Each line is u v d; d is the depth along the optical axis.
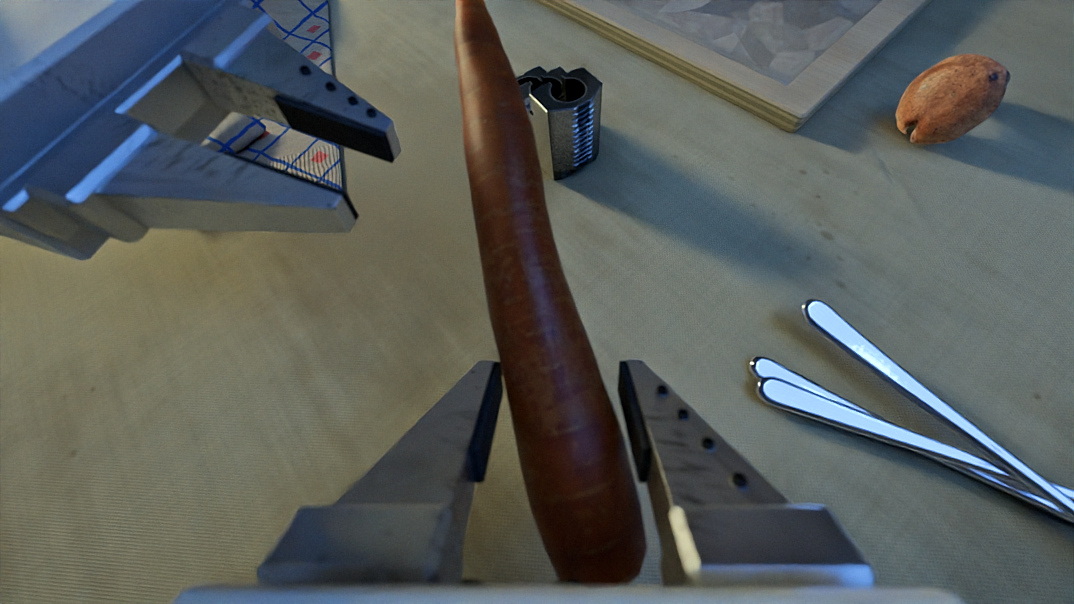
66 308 0.192
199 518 0.145
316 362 0.169
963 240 0.171
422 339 0.170
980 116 0.174
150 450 0.158
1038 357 0.147
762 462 0.139
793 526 0.056
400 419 0.155
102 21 0.087
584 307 0.171
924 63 0.221
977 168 0.187
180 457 0.156
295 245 0.198
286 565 0.053
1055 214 0.173
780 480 0.136
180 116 0.105
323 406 0.160
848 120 0.207
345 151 0.226
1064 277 0.160
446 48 0.263
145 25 0.095
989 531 0.125
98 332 0.185
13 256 0.210
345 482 0.147
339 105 0.103
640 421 0.082
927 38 0.230
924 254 0.169
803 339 0.157
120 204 0.086
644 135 0.213
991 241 0.170
